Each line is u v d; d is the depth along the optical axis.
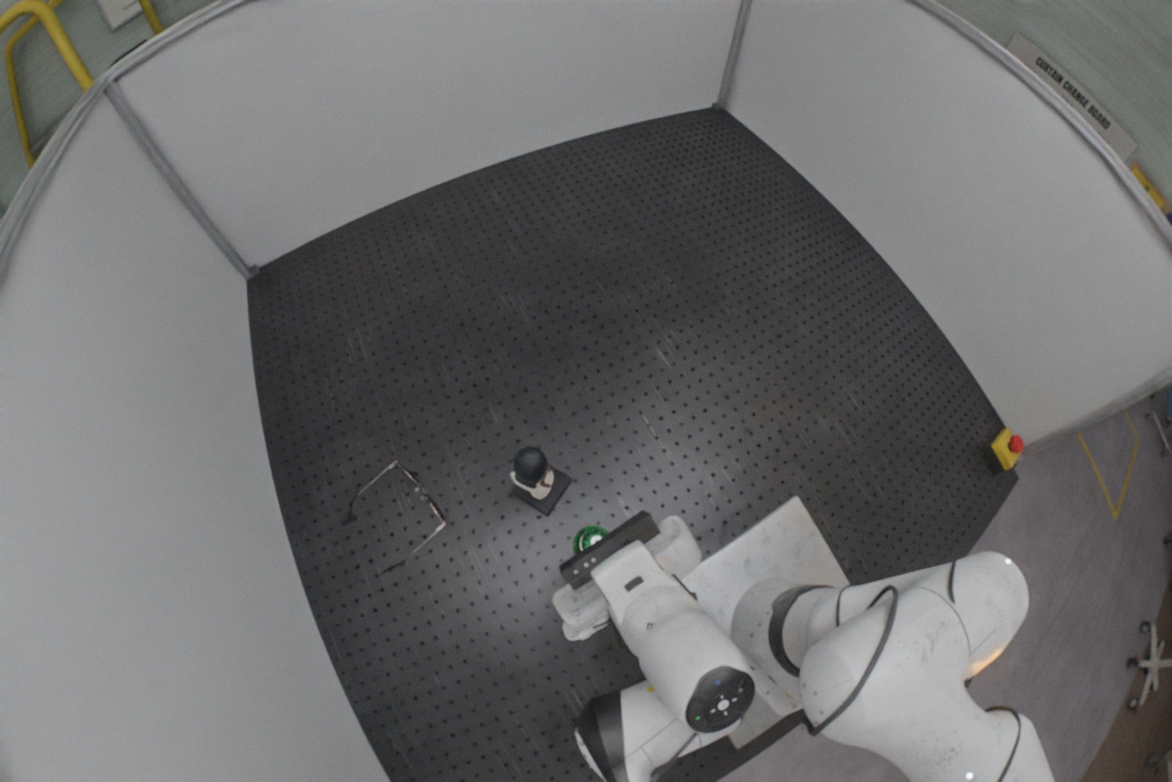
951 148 0.606
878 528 0.634
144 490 0.339
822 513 0.651
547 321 0.808
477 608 0.592
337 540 0.627
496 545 0.635
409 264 0.869
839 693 0.227
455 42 0.696
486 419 0.724
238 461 0.577
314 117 0.677
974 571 0.258
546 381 0.755
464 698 0.529
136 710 0.181
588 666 0.556
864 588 0.368
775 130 1.029
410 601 0.592
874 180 0.827
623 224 0.918
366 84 0.680
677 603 0.397
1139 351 0.351
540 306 0.822
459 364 0.768
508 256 0.876
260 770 0.268
